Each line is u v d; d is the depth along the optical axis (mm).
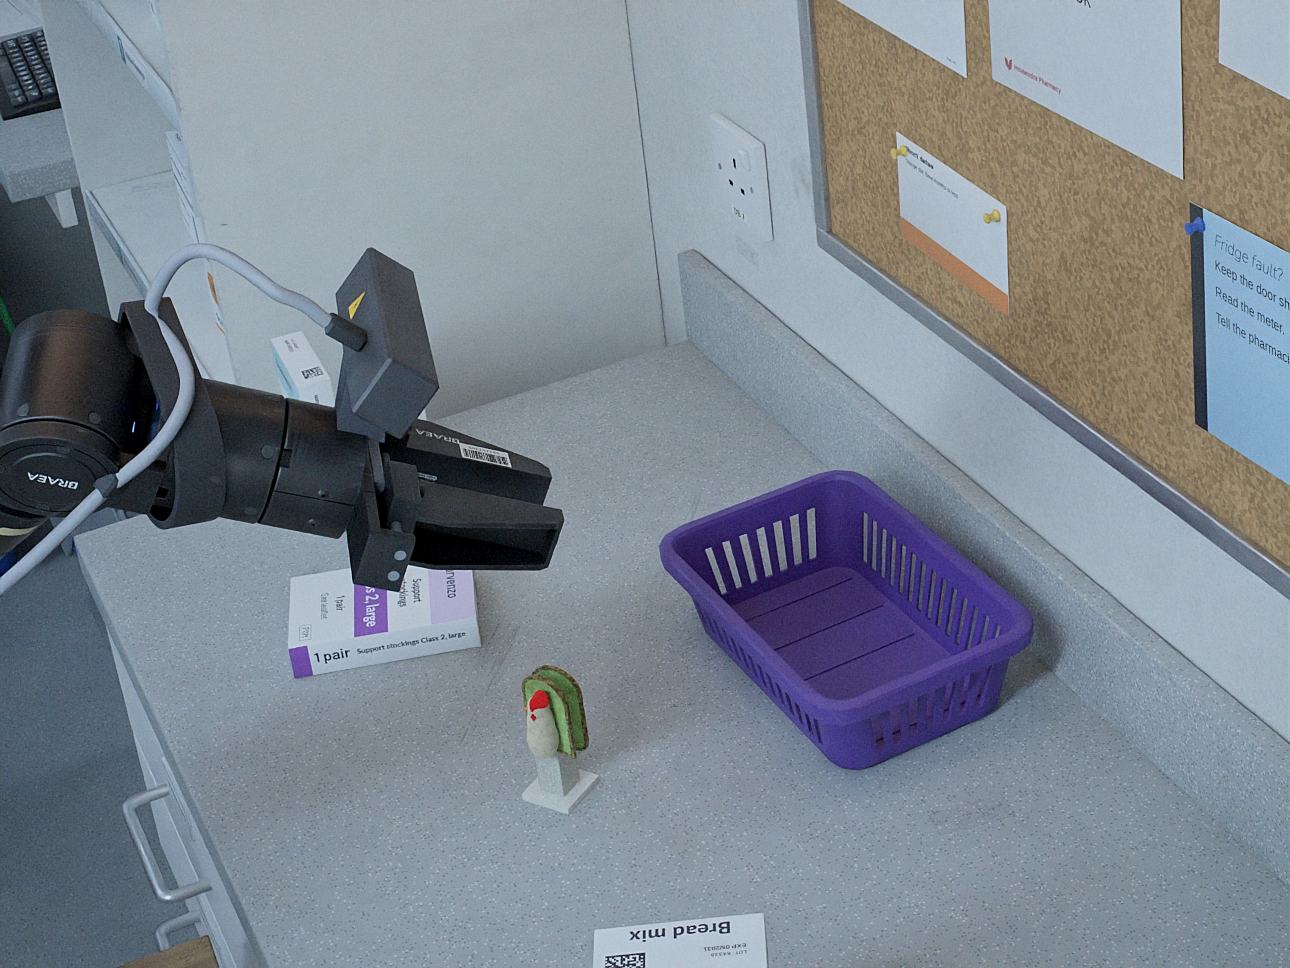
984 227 1604
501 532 1054
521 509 1046
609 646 1753
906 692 1558
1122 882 1477
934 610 1714
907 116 1666
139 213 2658
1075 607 1617
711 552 1856
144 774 1992
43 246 4077
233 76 1992
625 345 2277
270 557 1905
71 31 2655
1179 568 1514
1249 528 1404
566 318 2234
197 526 1958
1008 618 1630
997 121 1549
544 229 2188
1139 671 1559
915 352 1787
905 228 1716
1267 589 1425
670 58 2083
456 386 2203
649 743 1644
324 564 1888
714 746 1635
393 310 1015
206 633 1814
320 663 1748
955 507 1750
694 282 2125
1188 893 1463
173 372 1005
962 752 1606
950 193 1636
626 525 1903
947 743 1616
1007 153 1548
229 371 2291
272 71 2007
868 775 1592
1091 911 1456
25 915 2922
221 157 2013
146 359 1004
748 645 1619
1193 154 1349
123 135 2726
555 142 2161
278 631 1808
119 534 1957
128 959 2834
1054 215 1514
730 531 1769
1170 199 1384
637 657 1737
